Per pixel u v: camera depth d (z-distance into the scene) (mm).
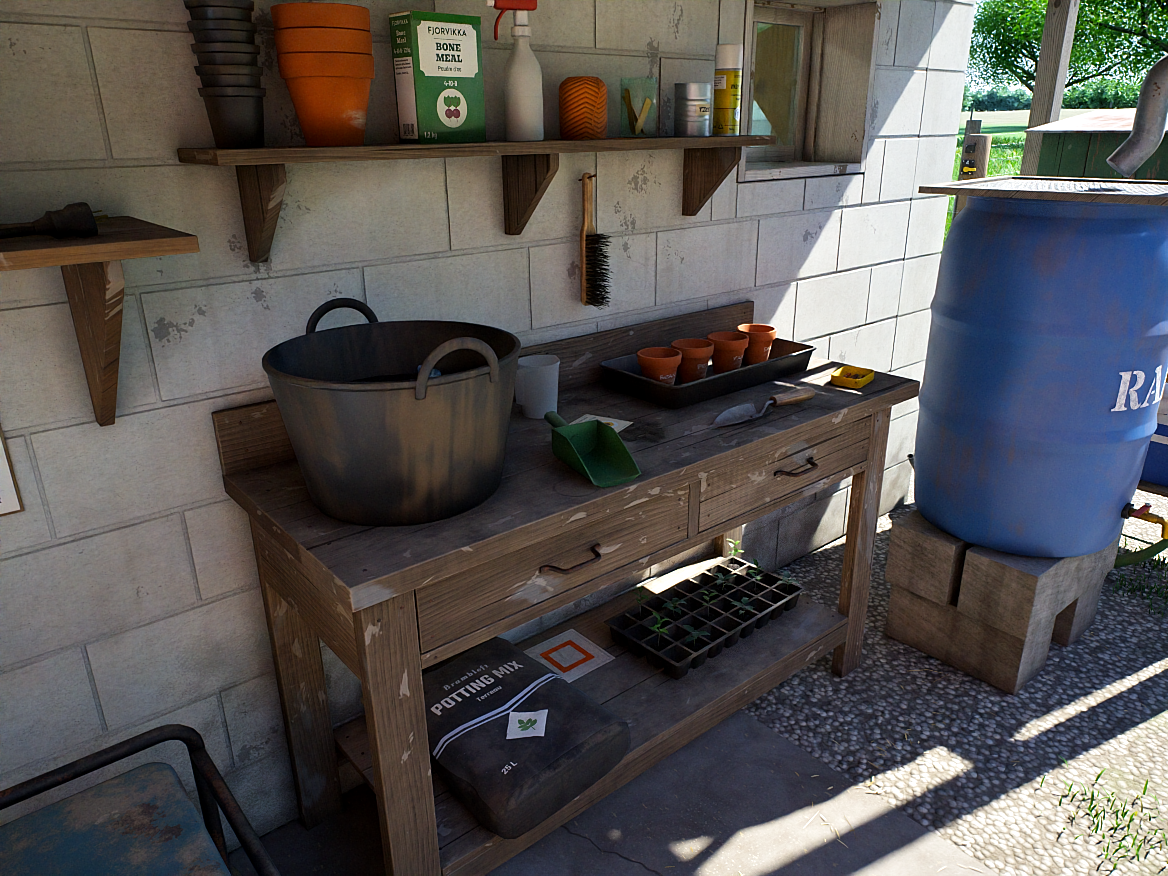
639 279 2118
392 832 1405
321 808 1855
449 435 1289
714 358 2104
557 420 1647
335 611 1340
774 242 2423
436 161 1674
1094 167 2682
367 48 1369
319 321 1607
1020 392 2042
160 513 1514
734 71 1958
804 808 1896
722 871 1739
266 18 1407
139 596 1526
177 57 1339
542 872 1741
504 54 1709
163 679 1596
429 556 1252
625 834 1831
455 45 1506
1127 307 1919
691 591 2339
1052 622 2301
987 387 2092
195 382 1490
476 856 1559
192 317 1458
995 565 2181
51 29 1227
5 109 1217
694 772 2004
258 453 1578
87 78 1270
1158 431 2821
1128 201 1790
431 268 1732
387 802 1380
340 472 1297
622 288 2089
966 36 2778
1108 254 1889
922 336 3122
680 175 2113
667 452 1636
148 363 1432
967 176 5267
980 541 2227
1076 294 1923
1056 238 1919
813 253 2557
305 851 1797
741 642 2157
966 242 2092
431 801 1444
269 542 1535
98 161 1311
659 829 1843
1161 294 1929
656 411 1869
